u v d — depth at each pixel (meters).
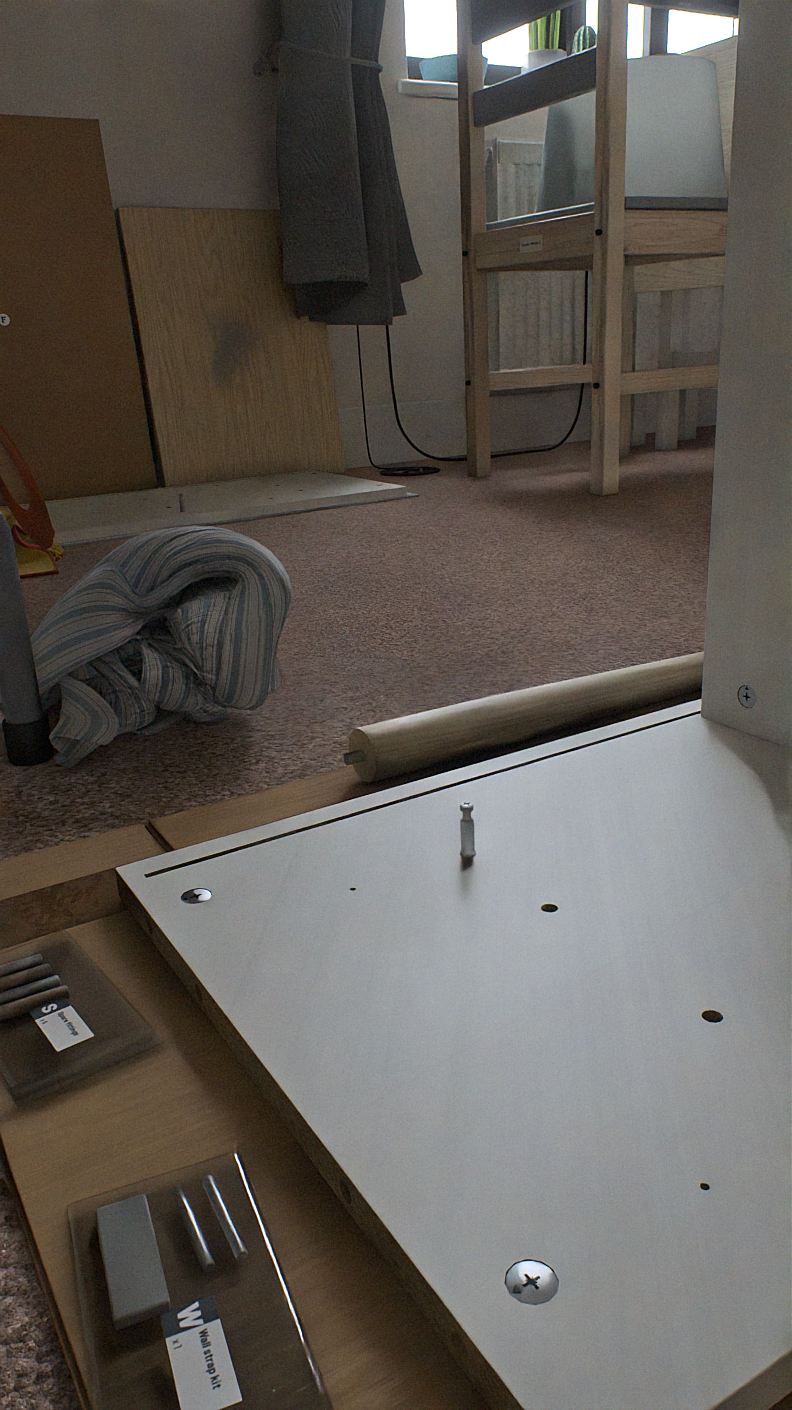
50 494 1.897
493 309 2.274
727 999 0.400
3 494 1.221
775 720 0.632
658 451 2.281
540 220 1.763
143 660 0.746
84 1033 0.414
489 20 1.727
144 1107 0.383
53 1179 0.352
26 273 1.823
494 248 1.838
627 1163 0.325
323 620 1.054
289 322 2.069
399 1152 0.334
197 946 0.454
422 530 1.508
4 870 0.564
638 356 2.330
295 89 1.872
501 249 1.823
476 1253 0.296
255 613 0.721
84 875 0.554
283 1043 0.388
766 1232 0.298
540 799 0.578
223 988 0.423
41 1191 0.347
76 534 1.541
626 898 0.474
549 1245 0.297
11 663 0.699
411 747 0.641
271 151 2.016
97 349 1.901
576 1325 0.273
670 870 0.496
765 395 0.589
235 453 2.045
